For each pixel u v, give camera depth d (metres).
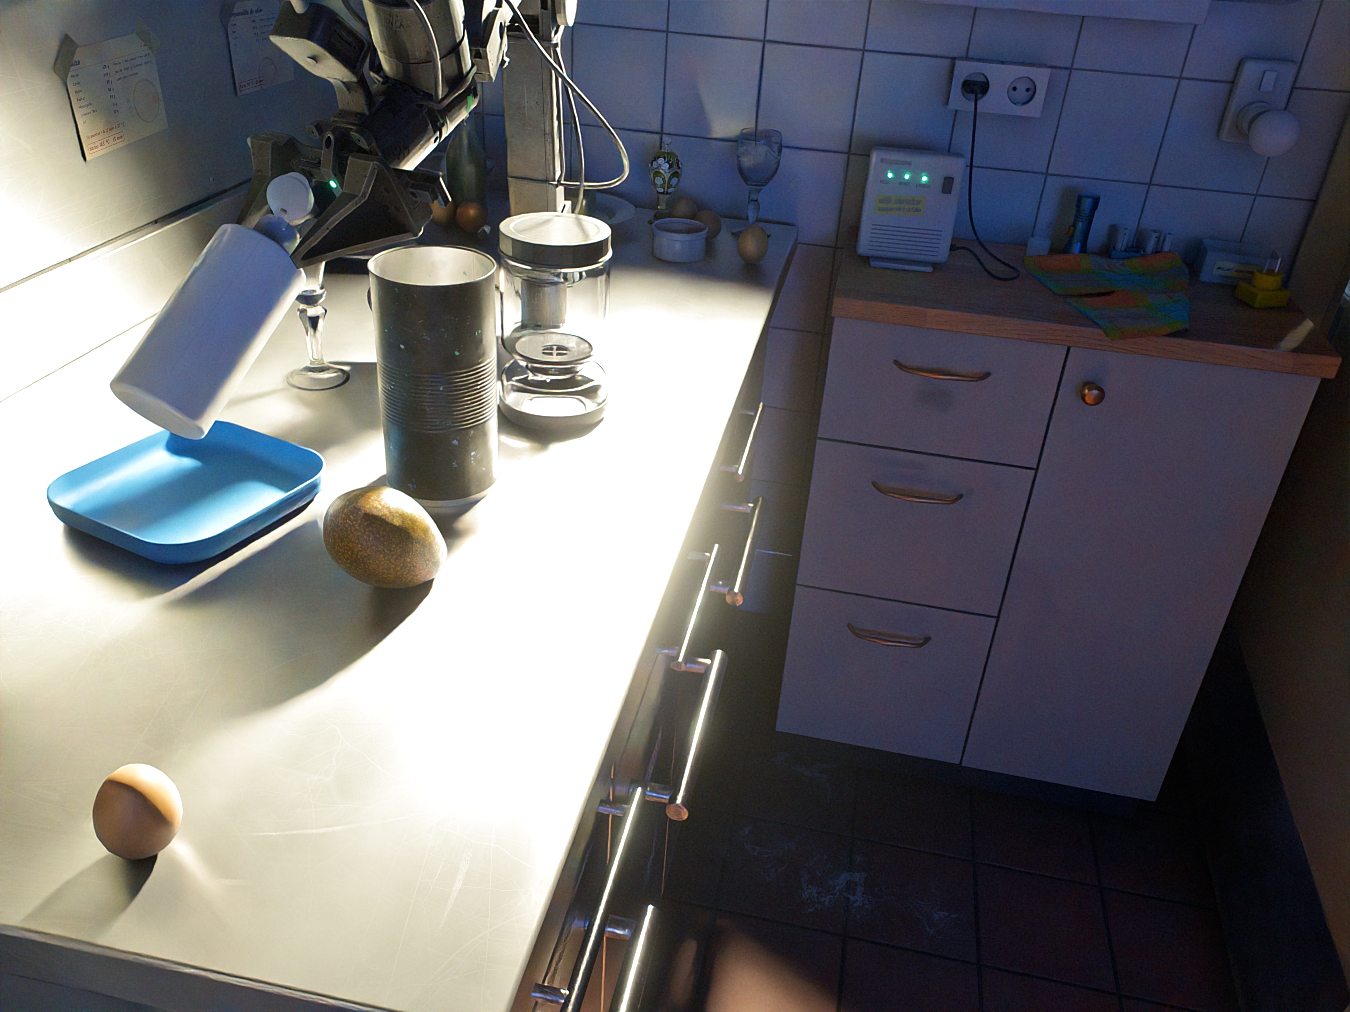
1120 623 1.670
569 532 0.931
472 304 0.877
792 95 1.703
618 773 0.976
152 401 0.658
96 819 0.590
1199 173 1.644
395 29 0.730
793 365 1.920
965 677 1.774
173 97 1.286
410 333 0.873
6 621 0.785
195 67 1.318
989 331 1.466
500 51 0.843
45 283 1.105
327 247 0.724
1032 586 1.669
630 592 0.861
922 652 1.767
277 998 0.554
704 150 1.770
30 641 0.768
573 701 0.747
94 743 0.688
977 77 1.617
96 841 0.623
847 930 1.689
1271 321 1.498
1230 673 1.892
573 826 0.653
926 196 1.557
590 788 0.682
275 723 0.712
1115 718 1.756
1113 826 1.910
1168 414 1.498
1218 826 1.818
